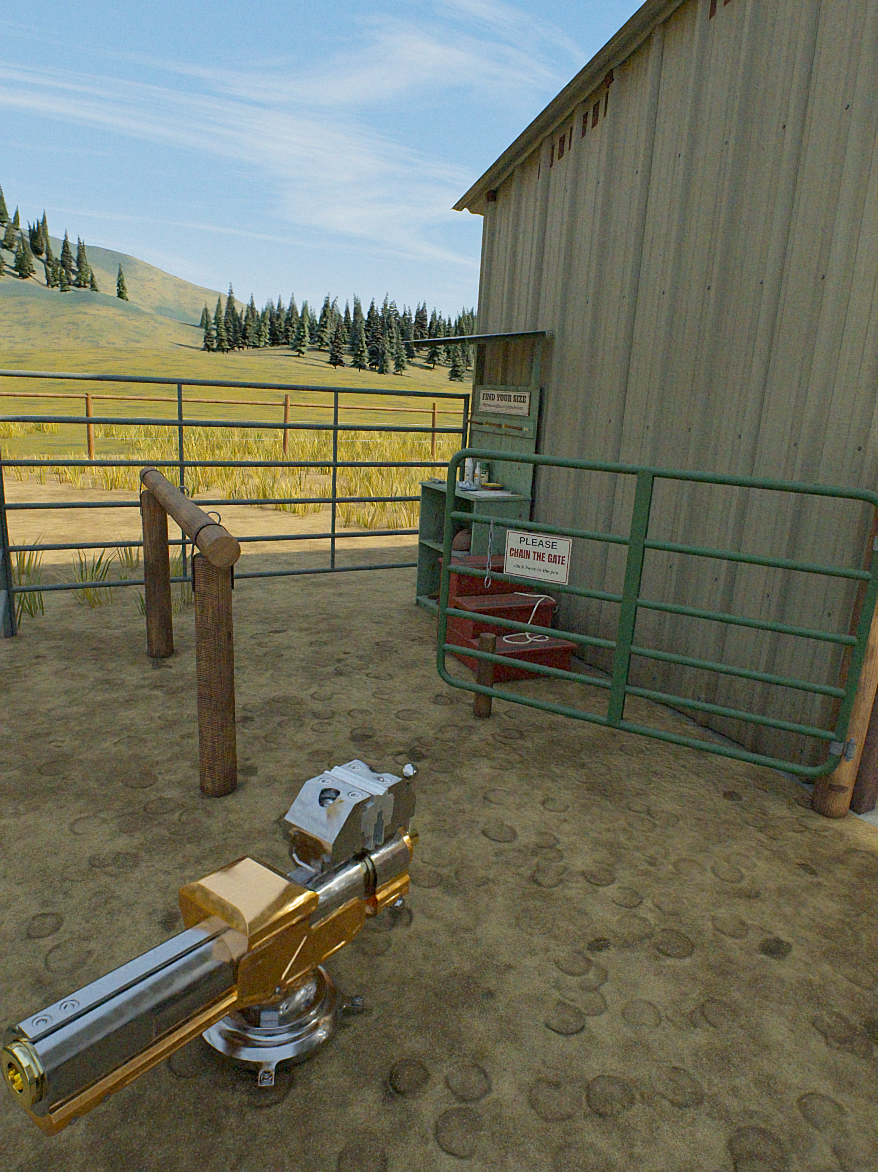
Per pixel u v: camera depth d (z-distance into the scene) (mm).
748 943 2203
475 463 5400
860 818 2930
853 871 2582
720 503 3519
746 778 3210
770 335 3204
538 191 4535
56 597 5153
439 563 5520
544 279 4594
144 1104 1587
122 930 2100
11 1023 1762
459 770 3140
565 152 4320
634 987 2012
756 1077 1746
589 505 4385
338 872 1892
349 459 14492
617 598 3074
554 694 4009
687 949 2167
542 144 4462
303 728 3433
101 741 3183
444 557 3419
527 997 1959
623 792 3039
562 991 1986
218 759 2779
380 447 17844
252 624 4847
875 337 2794
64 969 1942
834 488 2613
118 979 1421
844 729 2758
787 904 2390
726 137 3317
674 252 3616
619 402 4066
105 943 2046
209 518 2731
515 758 3274
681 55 3495
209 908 1613
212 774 2790
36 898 2201
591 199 4153
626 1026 1881
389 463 5239
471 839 2656
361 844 1885
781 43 3024
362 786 1940
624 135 3884
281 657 4300
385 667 4247
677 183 3596
